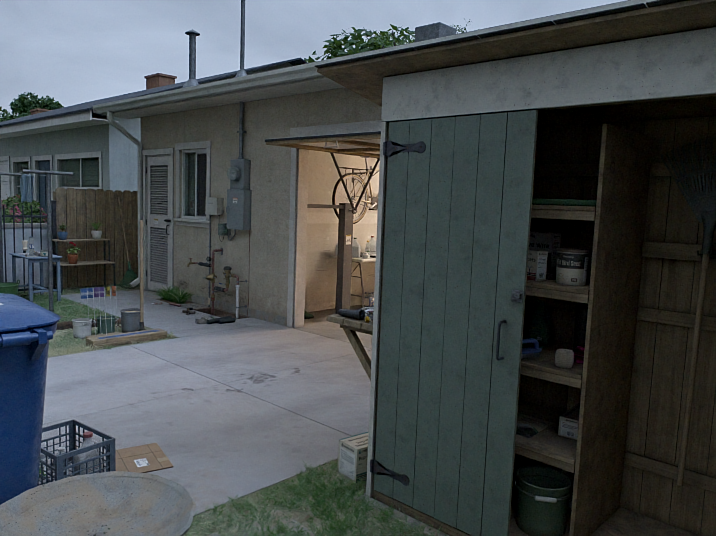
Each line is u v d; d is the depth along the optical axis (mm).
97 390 4479
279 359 5535
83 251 9243
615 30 1991
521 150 2321
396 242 2778
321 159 7833
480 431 2518
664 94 1961
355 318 3140
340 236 7427
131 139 8953
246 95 6812
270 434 3763
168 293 8373
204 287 8151
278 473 3231
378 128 5821
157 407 4167
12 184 14970
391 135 2763
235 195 7342
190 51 8978
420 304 2701
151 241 9100
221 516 2794
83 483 1672
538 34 2113
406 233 2733
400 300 2780
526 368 2601
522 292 2347
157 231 8986
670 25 1900
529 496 2609
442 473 2668
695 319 2537
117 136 11310
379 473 2929
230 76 12950
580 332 2799
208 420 3960
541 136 3085
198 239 8188
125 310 6538
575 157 2968
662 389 2751
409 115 2685
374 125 5854
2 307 2281
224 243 7768
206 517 2776
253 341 6195
